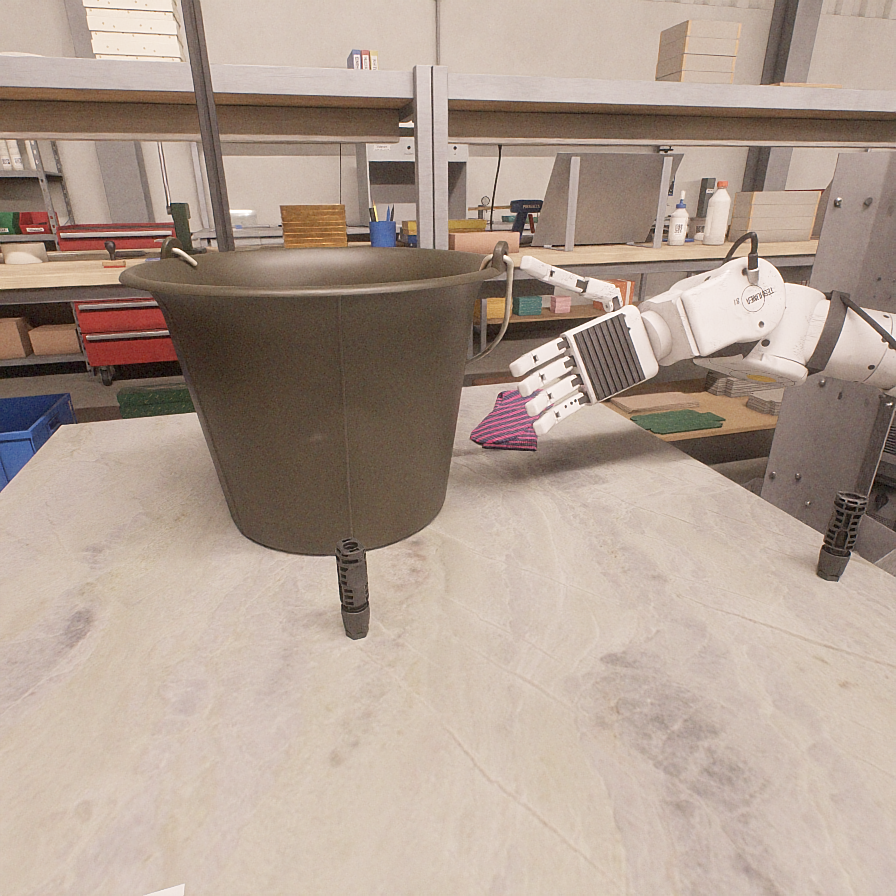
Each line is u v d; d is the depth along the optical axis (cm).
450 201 416.4
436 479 53.7
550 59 429.2
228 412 45.3
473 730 34.1
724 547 51.6
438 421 50.0
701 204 491.1
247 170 405.1
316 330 40.4
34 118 147.7
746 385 262.1
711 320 56.1
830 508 163.2
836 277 146.7
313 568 49.5
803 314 60.1
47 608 45.0
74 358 382.6
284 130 163.0
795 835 28.3
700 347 56.4
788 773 31.3
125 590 47.0
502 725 34.4
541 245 198.9
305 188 418.8
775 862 27.1
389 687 37.2
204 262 57.8
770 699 35.9
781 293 57.4
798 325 60.2
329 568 49.5
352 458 46.2
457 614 43.7
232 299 38.8
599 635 41.4
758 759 32.1
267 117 160.8
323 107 163.9
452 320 46.2
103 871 27.2
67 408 207.1
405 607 44.6
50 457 72.1
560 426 79.6
